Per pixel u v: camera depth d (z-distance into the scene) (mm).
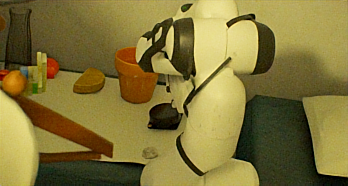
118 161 2198
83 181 2167
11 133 790
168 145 2313
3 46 2745
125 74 2456
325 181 2236
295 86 2715
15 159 796
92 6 2663
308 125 2514
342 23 2616
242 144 2470
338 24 2619
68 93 2530
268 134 2436
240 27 1711
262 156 2319
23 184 813
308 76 2697
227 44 1690
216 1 1782
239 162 1889
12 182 801
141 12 2658
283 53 2673
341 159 2213
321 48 2655
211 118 1696
